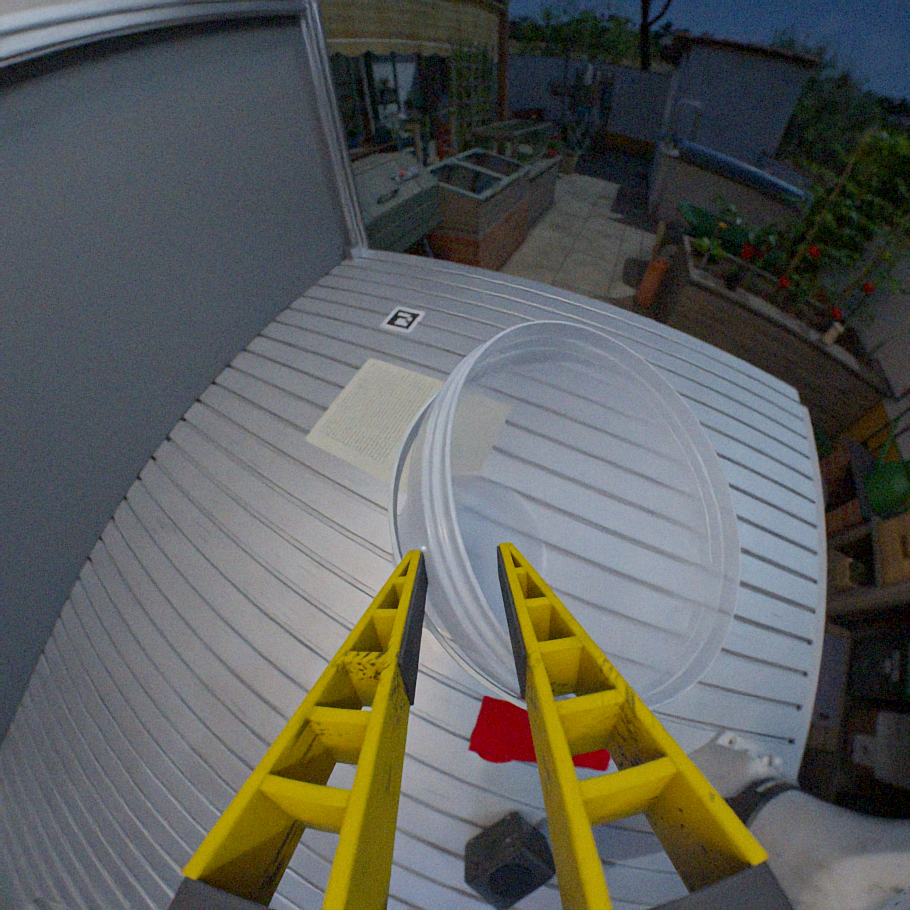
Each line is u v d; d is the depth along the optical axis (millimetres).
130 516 457
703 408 520
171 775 232
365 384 580
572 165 3565
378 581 404
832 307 1412
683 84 2382
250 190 491
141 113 227
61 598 345
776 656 287
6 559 240
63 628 325
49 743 199
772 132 2168
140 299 399
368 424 534
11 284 185
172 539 435
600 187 3406
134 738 251
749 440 478
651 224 2740
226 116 349
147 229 351
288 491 477
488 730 298
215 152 379
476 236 1665
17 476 258
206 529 445
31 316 229
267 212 556
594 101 3069
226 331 607
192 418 570
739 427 494
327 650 357
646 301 1885
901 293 759
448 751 288
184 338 518
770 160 2284
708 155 1865
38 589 298
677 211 2668
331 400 566
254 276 611
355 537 449
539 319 655
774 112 1937
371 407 552
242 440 533
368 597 393
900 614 496
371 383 581
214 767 253
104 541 428
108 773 205
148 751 245
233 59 280
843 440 1199
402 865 203
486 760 279
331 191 678
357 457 503
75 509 374
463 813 242
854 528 773
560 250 2336
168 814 195
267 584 402
